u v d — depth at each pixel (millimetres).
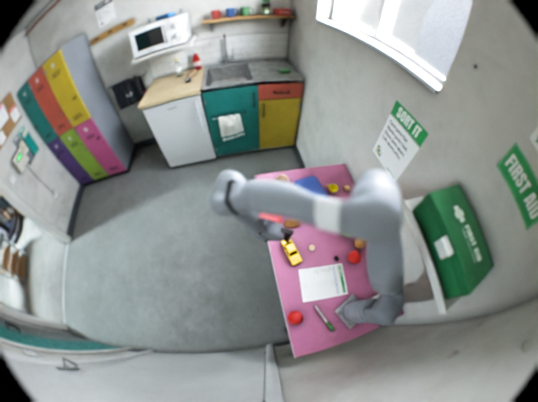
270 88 1494
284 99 1618
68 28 505
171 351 1136
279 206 347
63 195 1460
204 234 1686
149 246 1591
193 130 1691
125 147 1946
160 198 1858
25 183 791
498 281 256
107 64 1164
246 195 379
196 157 1997
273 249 890
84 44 781
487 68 189
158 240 1628
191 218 1759
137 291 1363
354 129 988
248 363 828
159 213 1770
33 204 918
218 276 1504
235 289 1458
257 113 1697
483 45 157
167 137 1666
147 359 839
